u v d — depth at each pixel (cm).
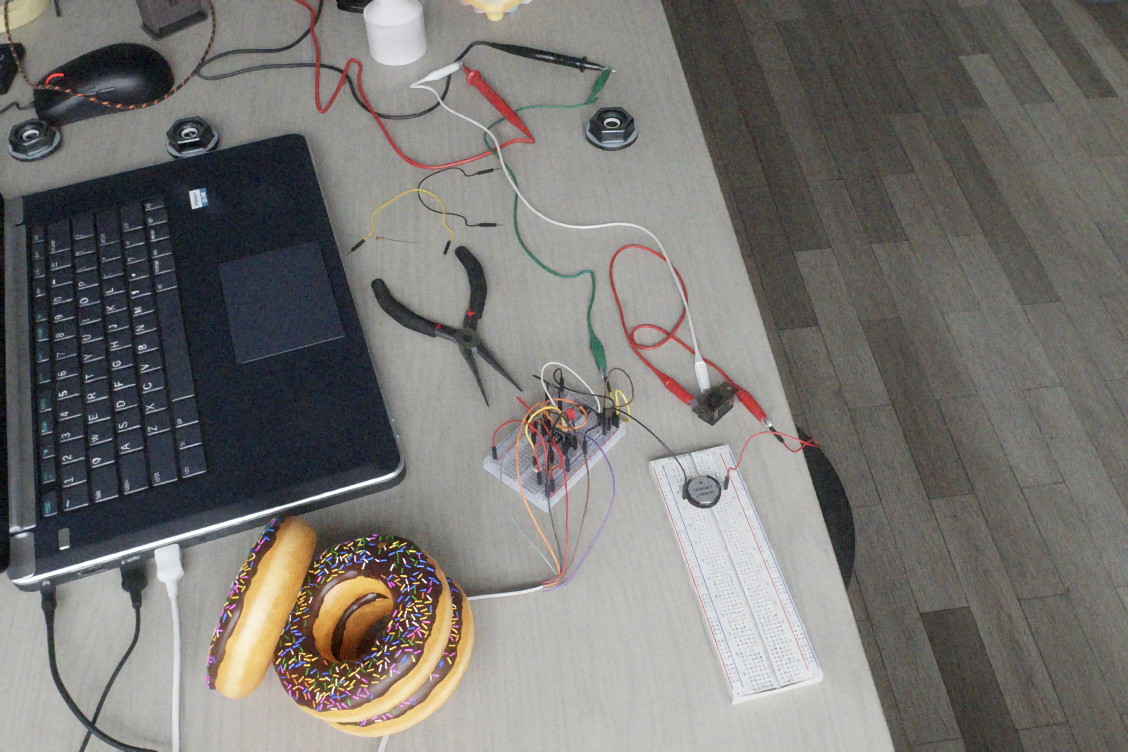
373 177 90.3
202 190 87.0
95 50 96.3
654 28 103.2
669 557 67.3
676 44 229.3
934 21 233.6
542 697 61.8
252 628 54.9
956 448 162.9
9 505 67.5
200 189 87.1
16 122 96.0
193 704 61.7
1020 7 236.9
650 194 88.4
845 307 181.2
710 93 218.4
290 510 68.5
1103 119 211.9
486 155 91.1
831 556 67.2
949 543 152.7
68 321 78.3
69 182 90.7
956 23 233.1
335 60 100.8
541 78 98.5
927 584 148.7
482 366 77.2
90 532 67.0
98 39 103.9
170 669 63.1
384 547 59.1
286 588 56.0
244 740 60.4
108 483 69.4
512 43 102.0
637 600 65.5
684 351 77.8
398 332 79.4
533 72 99.1
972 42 228.6
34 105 96.2
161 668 63.2
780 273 186.4
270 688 62.3
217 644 55.2
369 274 83.2
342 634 61.2
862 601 147.3
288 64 100.0
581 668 62.8
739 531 67.3
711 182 89.2
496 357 77.7
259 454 70.6
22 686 62.5
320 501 68.9
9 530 66.3
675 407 74.7
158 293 80.1
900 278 185.3
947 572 149.8
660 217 86.6
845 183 200.8
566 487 65.4
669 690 61.9
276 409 72.9
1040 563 150.4
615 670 62.7
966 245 190.1
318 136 93.8
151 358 75.9
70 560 65.8
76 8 107.5
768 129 210.9
